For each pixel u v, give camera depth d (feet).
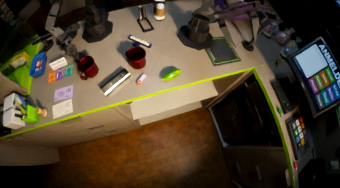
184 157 4.537
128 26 2.392
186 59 2.204
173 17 2.583
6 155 1.460
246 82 2.783
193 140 4.783
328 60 1.171
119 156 4.335
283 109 2.006
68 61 2.016
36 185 3.174
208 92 3.711
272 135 2.163
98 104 1.807
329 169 1.249
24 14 6.178
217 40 2.436
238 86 3.113
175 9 2.704
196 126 4.978
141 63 1.928
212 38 2.399
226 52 2.346
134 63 1.875
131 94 1.908
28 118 1.334
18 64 1.740
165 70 2.094
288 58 1.753
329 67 1.171
